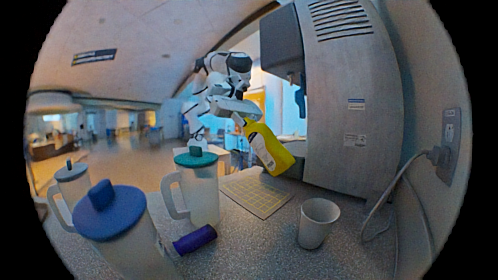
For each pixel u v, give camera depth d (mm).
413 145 156
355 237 157
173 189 393
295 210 306
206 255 163
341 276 83
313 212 216
